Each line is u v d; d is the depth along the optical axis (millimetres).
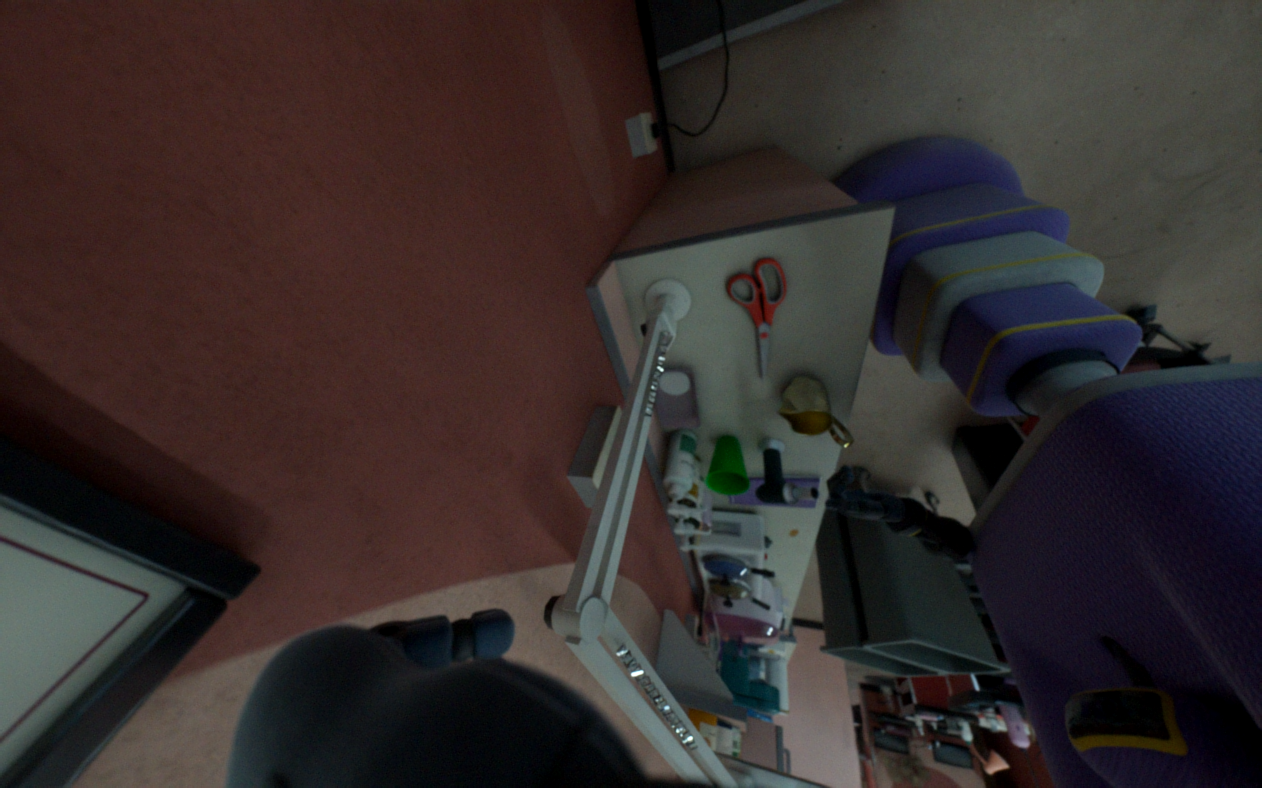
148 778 90
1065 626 303
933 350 650
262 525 127
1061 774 285
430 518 202
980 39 676
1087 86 661
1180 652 210
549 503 328
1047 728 310
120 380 94
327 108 152
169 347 105
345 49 158
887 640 1218
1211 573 176
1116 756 204
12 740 66
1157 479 215
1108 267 872
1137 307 908
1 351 74
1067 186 792
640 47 775
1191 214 730
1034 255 526
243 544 121
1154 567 211
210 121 113
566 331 375
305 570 139
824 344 475
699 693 602
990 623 1800
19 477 68
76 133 84
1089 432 269
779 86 852
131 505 86
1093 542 262
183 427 107
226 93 117
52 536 76
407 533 187
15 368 76
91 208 88
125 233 95
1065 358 435
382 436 177
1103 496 251
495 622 119
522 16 310
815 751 2818
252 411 126
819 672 3252
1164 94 620
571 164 401
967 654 1126
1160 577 208
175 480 105
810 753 2818
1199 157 660
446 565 211
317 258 149
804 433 512
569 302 384
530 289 313
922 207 740
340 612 151
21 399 76
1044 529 318
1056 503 301
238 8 118
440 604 205
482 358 251
